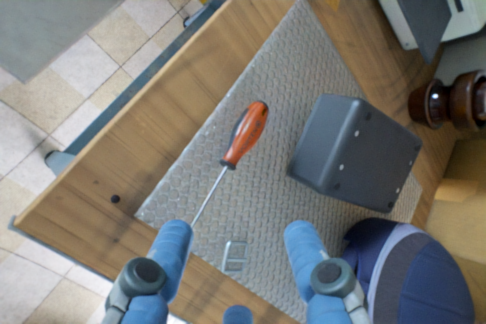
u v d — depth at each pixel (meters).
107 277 0.233
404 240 0.354
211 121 0.281
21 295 0.848
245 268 0.310
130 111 0.238
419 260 0.336
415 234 0.366
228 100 0.291
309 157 0.310
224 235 0.293
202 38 0.273
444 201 0.551
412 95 0.486
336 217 0.396
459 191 0.544
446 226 0.521
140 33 1.013
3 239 0.820
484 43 0.509
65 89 0.891
